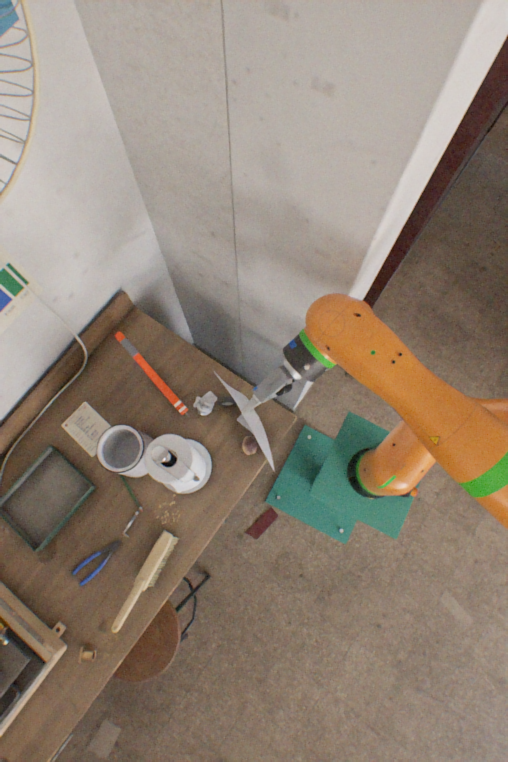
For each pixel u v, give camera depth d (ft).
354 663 5.468
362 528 6.094
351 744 5.126
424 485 6.298
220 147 2.300
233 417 3.863
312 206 2.254
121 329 4.177
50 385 3.771
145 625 3.262
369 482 3.279
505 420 2.408
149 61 2.040
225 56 1.742
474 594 5.747
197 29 1.701
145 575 3.214
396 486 3.003
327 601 5.752
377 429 3.951
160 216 3.574
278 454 6.487
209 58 1.800
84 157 2.686
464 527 6.073
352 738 5.151
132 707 5.291
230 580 5.861
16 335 3.145
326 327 2.054
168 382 3.982
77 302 3.582
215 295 4.383
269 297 3.600
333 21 1.343
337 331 2.031
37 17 1.888
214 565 5.933
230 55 1.719
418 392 1.942
